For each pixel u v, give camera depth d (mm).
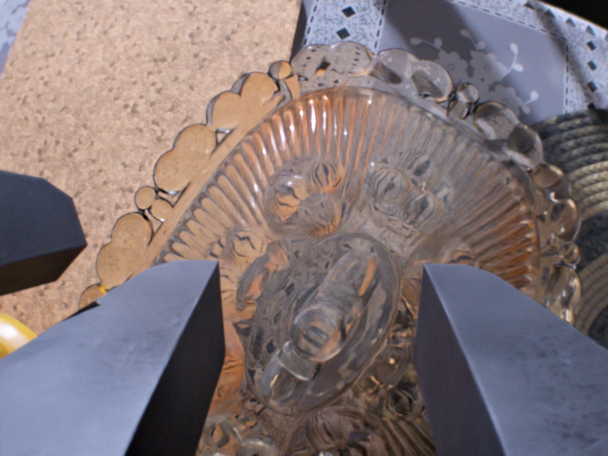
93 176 247
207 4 259
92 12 261
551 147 247
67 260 88
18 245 74
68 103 253
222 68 253
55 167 248
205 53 255
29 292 239
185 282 94
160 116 250
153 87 253
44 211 80
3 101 254
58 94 254
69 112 252
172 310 83
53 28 260
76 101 253
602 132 248
